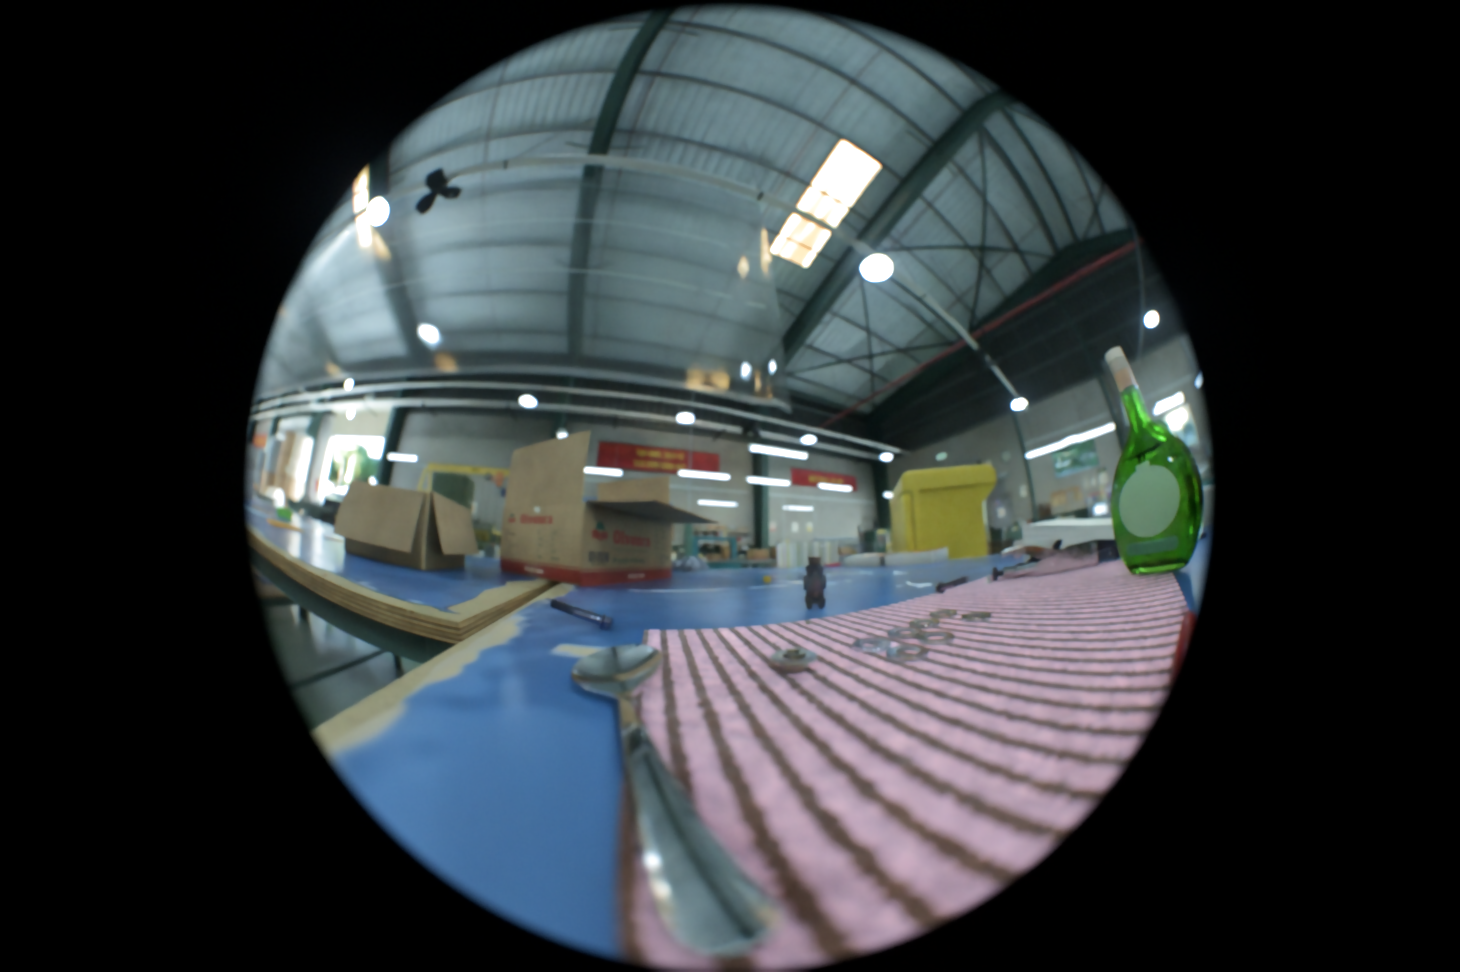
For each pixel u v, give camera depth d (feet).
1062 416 14.457
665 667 0.536
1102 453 10.502
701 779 0.201
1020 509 19.127
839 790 0.166
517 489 2.285
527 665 0.445
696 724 0.318
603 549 2.170
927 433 30.920
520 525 2.181
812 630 0.817
